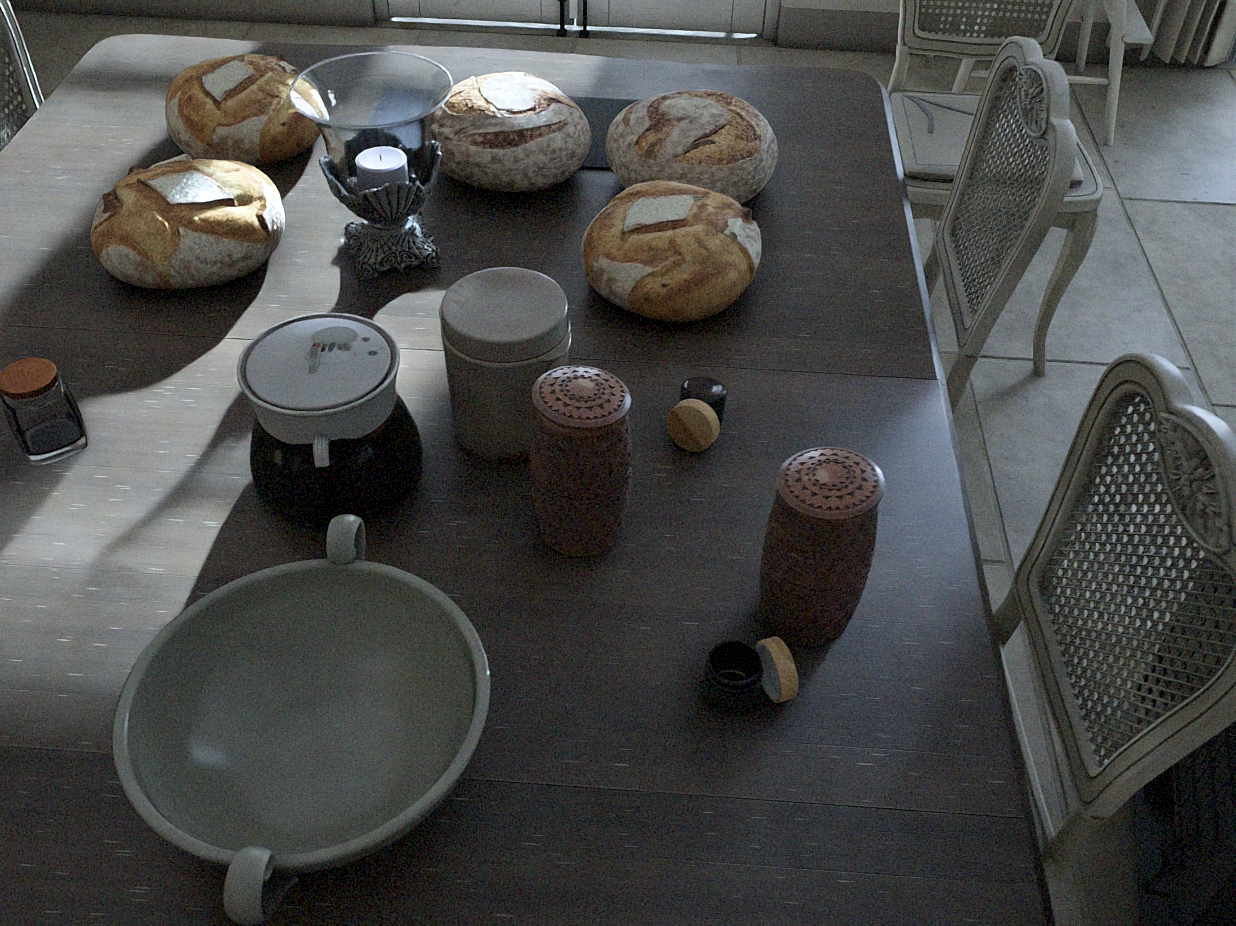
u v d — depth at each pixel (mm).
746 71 2111
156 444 1397
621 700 1153
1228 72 3827
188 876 1016
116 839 1039
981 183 1953
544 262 1678
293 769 1079
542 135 1739
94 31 3870
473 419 1351
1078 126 3545
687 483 1368
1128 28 3291
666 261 1527
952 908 1009
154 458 1380
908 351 1550
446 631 1096
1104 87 3728
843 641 1210
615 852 1040
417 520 1318
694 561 1283
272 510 1313
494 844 1043
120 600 1229
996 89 1928
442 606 1088
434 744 1070
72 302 1590
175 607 1224
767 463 1395
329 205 1772
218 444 1399
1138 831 1873
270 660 1127
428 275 1650
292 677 1131
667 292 1524
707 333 1569
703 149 1708
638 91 2050
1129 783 1230
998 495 2427
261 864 875
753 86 2071
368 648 1139
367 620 1137
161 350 1522
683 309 1537
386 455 1281
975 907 1010
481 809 1067
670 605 1239
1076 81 3340
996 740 1129
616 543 1300
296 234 1716
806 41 3870
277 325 1297
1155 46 3747
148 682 1036
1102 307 2896
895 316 1603
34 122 1932
